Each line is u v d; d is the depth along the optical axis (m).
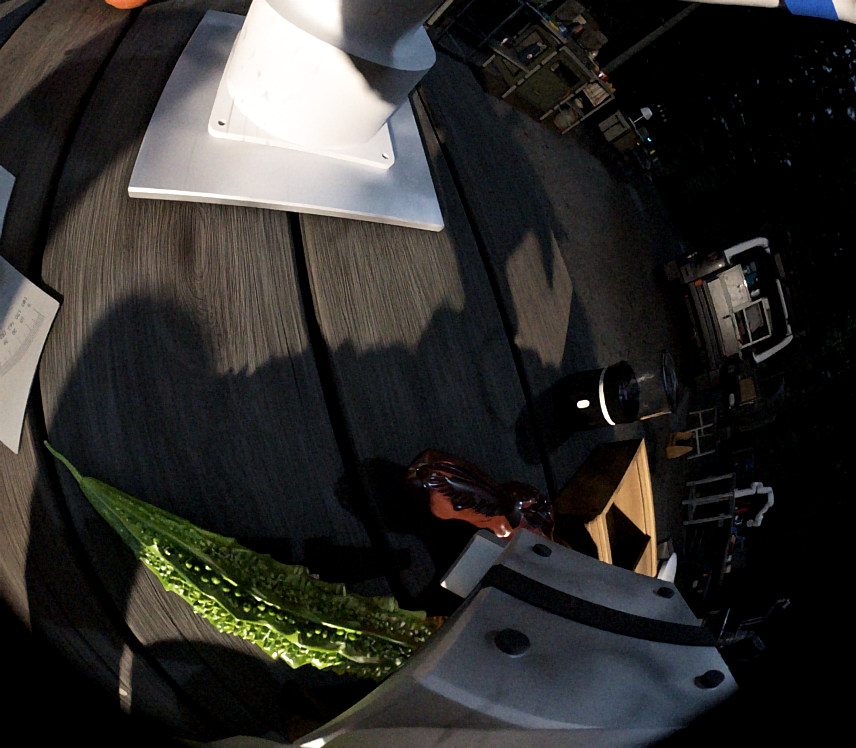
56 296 0.083
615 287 2.583
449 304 0.224
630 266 3.188
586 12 2.109
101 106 0.116
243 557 0.077
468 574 0.086
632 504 0.234
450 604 0.131
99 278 0.101
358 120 0.179
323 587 0.087
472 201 0.289
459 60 2.510
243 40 0.136
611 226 3.232
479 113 0.384
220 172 0.150
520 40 2.390
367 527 0.148
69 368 0.080
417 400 0.181
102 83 0.117
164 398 0.105
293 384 0.145
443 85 0.360
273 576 0.077
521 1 1.655
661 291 4.020
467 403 0.201
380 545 0.138
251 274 0.152
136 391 0.098
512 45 2.237
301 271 0.185
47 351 0.073
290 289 0.162
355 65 0.138
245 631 0.054
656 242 5.235
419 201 0.233
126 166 0.122
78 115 0.109
